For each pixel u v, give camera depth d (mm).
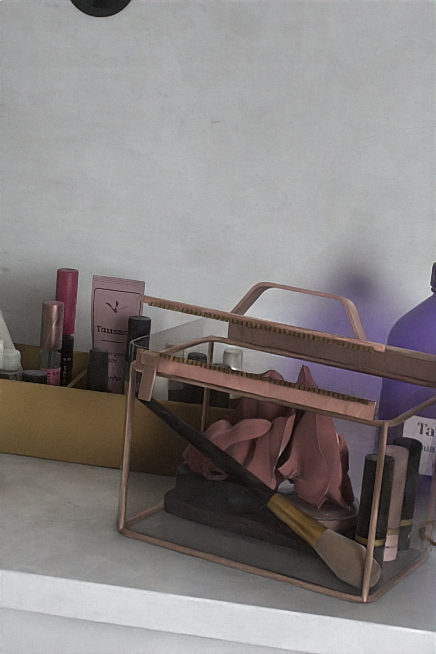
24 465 1109
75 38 1288
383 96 1260
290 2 1255
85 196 1316
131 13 1277
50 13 1287
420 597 935
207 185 1298
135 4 1275
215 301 1319
